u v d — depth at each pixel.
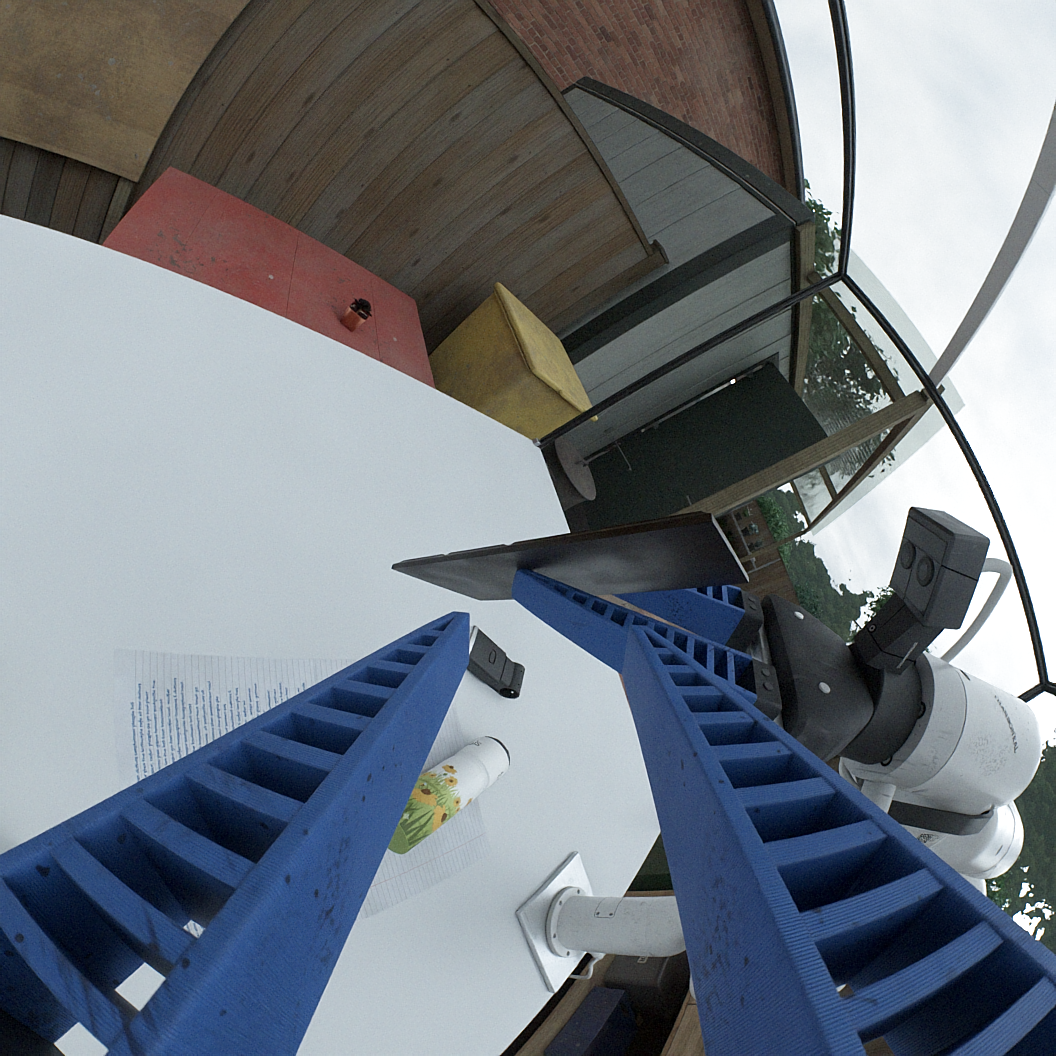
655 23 1.903
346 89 0.591
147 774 0.198
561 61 2.367
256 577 0.371
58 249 0.201
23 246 0.153
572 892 0.478
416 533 0.615
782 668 0.147
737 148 3.545
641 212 1.680
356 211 0.979
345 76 0.554
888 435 1.426
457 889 0.370
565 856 0.537
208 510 0.348
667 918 0.353
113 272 0.279
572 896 0.471
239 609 0.340
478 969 0.314
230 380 0.419
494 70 0.652
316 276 0.904
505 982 0.322
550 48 2.204
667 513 2.498
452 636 0.084
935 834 0.114
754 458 2.226
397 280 1.302
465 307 1.538
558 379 1.305
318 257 0.941
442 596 0.603
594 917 0.405
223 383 0.409
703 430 2.518
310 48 0.437
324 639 0.411
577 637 0.163
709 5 1.586
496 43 0.571
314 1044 0.138
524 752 0.589
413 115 0.735
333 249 1.077
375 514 0.559
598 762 0.742
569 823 0.586
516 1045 0.737
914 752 0.109
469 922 0.351
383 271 1.241
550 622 0.170
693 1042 0.490
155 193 0.476
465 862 0.401
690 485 2.456
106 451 0.259
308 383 0.540
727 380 2.457
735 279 1.561
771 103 2.776
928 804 0.121
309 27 0.380
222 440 0.388
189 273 0.546
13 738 0.112
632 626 0.097
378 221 1.045
